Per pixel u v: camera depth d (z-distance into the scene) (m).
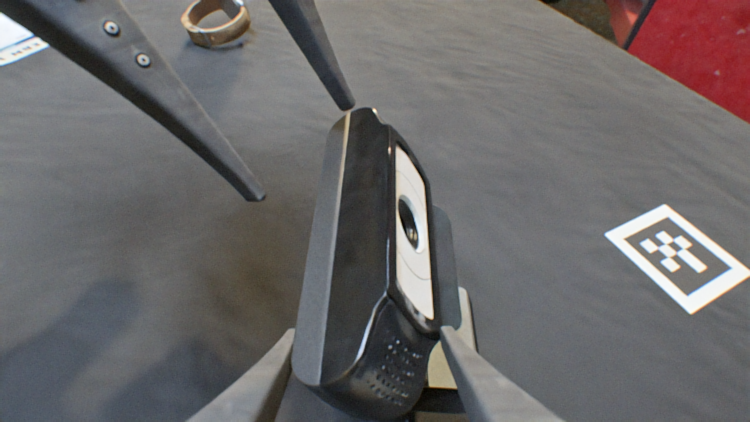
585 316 0.247
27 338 0.221
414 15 0.511
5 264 0.249
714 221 0.305
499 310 0.247
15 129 0.331
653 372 0.227
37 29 0.092
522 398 0.086
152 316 0.233
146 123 0.345
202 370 0.214
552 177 0.328
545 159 0.342
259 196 0.125
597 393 0.218
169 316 0.233
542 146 0.353
